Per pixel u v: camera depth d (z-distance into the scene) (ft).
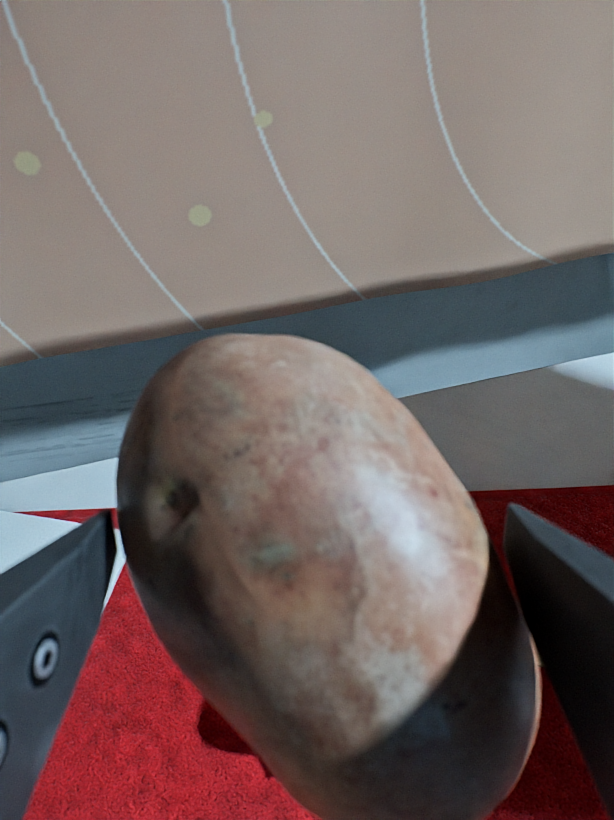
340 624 0.327
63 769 0.985
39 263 1.327
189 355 0.404
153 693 1.060
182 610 0.355
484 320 2.110
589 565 0.318
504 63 1.249
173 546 0.357
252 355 0.387
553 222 1.576
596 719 0.306
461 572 0.348
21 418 1.915
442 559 0.345
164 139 1.201
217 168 1.267
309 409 0.362
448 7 1.158
